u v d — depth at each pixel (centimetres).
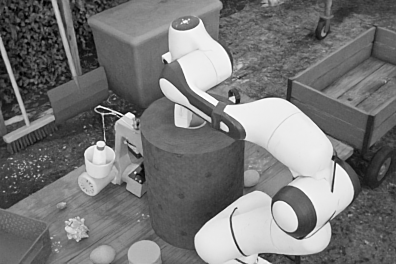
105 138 344.7
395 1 504.9
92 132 350.1
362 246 269.0
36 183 311.8
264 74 403.6
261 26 468.1
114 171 191.2
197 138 153.6
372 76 337.8
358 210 289.0
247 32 459.4
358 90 325.3
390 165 301.5
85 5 384.8
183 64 120.9
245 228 128.3
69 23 350.0
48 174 317.9
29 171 320.5
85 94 360.3
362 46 342.3
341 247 268.8
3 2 343.7
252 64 415.8
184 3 373.0
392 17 477.5
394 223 280.9
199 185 155.3
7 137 328.7
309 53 427.9
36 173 318.9
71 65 346.8
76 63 367.8
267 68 410.5
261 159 207.1
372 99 317.2
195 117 164.5
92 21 359.3
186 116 137.2
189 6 369.4
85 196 192.8
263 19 479.2
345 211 288.6
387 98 317.7
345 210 289.2
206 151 148.8
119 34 342.8
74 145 339.6
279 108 111.8
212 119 115.5
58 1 365.7
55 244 175.1
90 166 179.3
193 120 165.3
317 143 107.0
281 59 421.1
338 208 110.7
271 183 196.1
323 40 445.1
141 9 366.6
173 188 157.3
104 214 185.5
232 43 442.1
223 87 248.9
